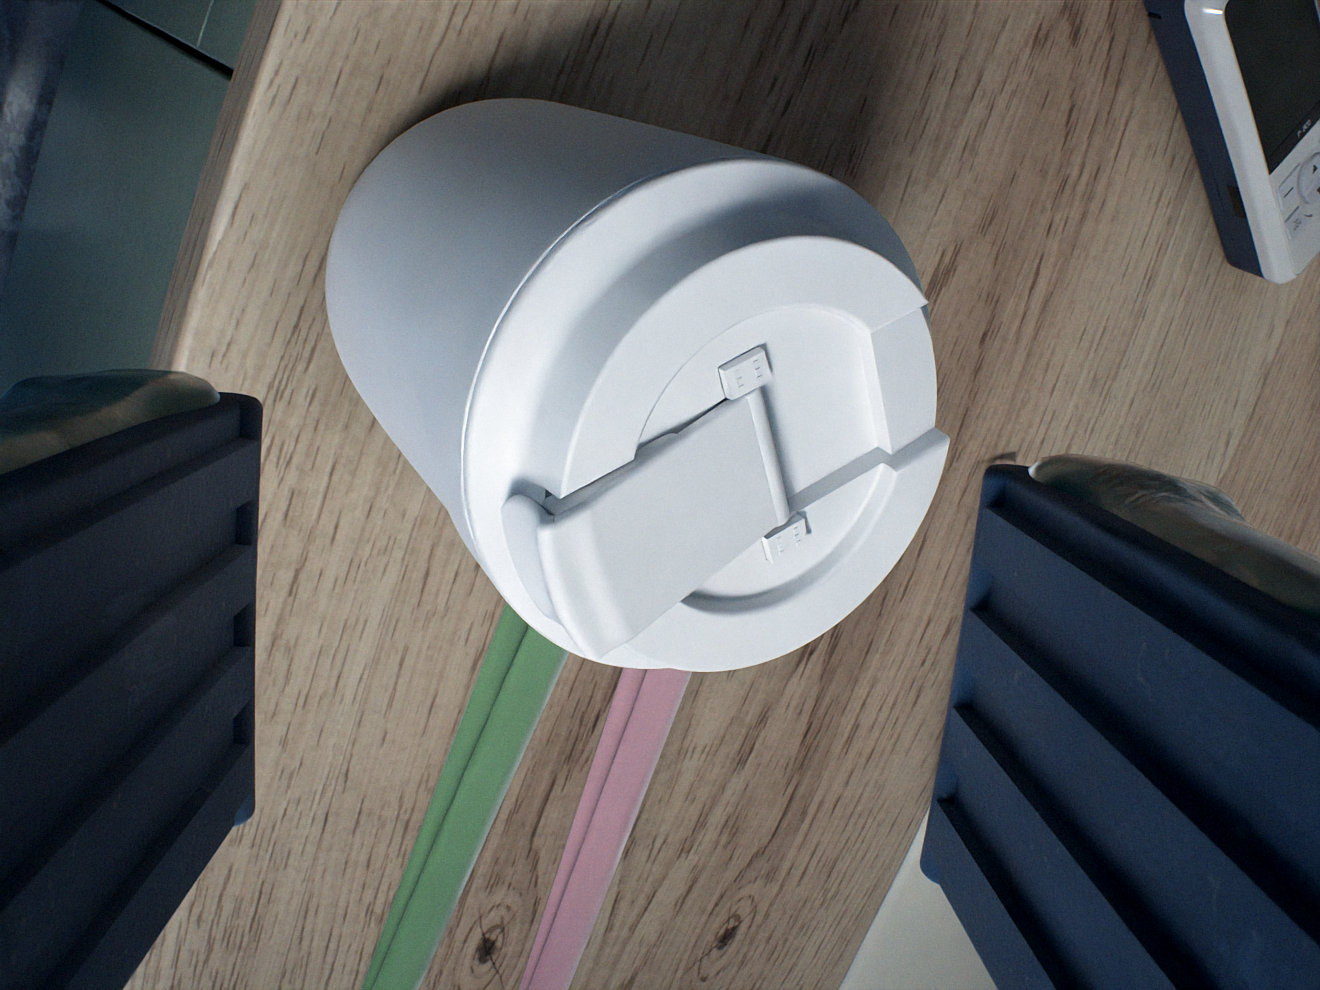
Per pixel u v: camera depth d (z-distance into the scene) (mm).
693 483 182
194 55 441
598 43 283
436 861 355
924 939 501
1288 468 501
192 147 387
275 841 327
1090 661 52
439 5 261
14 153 987
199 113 389
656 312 168
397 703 328
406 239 216
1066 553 55
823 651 399
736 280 172
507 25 271
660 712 373
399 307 210
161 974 325
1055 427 412
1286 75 360
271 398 279
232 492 61
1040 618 59
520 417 179
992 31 335
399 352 208
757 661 203
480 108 245
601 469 174
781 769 412
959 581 418
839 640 400
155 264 402
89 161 614
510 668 340
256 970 341
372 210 236
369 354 227
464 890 366
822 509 202
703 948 432
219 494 59
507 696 343
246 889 328
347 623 312
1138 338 416
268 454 284
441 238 204
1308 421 495
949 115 339
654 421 180
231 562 62
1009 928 56
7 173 990
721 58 299
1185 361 434
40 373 626
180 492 53
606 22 282
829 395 199
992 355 384
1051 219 374
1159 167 389
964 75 336
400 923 358
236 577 63
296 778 322
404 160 238
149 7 549
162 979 326
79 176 639
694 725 384
